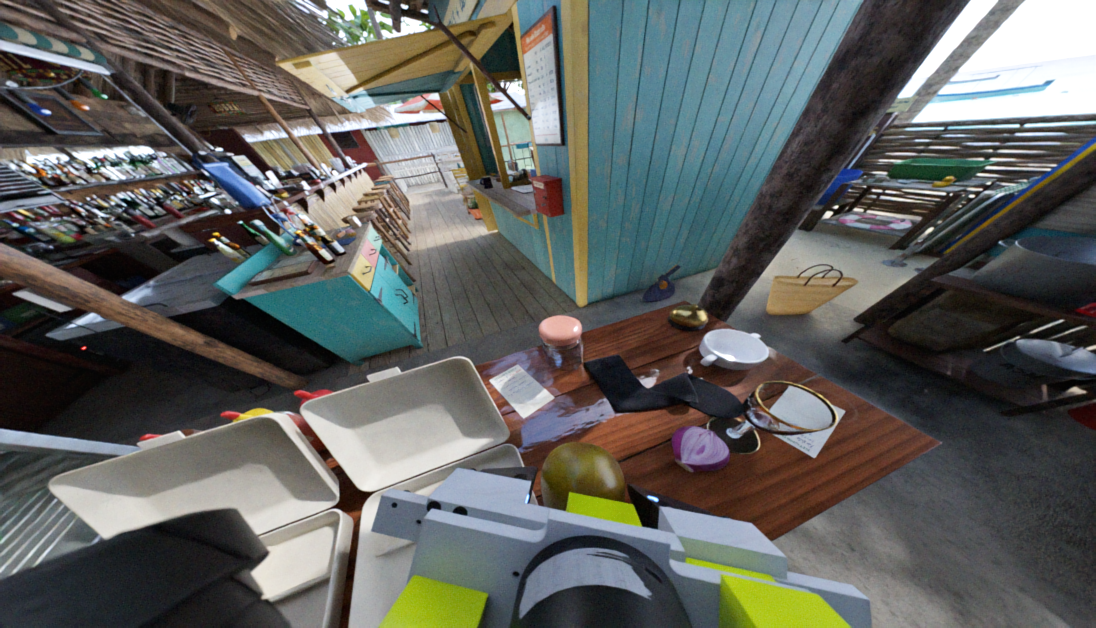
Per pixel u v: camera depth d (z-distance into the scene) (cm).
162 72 422.4
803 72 125.2
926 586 76.3
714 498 33.8
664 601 7.3
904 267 206.9
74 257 219.3
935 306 123.8
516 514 10.6
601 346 58.6
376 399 37.0
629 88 105.1
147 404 173.4
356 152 807.3
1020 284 96.4
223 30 125.0
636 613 6.6
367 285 142.3
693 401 42.4
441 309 230.6
